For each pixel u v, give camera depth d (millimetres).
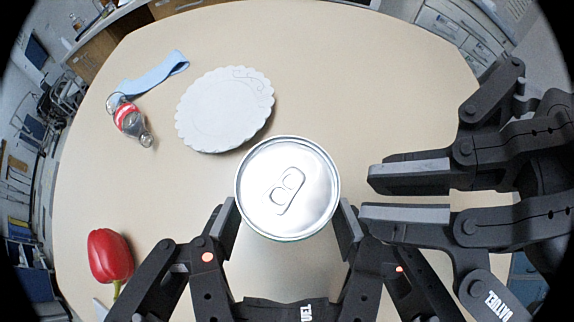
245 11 350
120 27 489
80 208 181
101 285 134
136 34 376
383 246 66
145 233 180
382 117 237
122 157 218
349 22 331
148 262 51
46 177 943
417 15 405
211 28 326
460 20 303
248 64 273
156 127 235
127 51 338
